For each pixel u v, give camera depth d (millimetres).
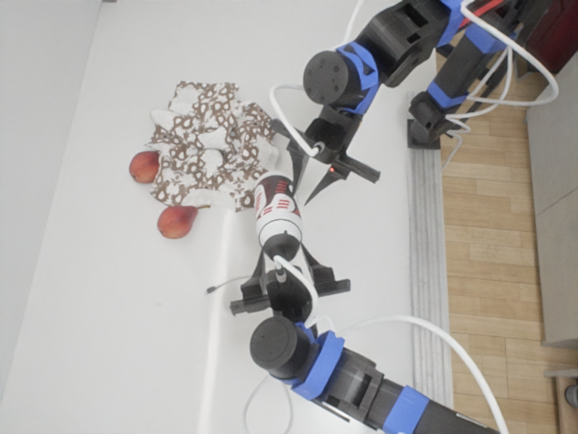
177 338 890
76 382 866
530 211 1817
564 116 1591
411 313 899
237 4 1160
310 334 579
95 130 1044
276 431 834
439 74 820
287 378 558
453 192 1847
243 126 995
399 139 1029
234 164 953
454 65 788
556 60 1820
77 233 963
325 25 1135
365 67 550
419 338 869
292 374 536
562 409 1495
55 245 955
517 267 1743
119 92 1077
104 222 971
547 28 1740
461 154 1902
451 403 847
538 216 1708
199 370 870
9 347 869
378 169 1005
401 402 491
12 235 859
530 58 585
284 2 1160
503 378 1613
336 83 538
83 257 946
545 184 1678
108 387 862
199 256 944
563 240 1528
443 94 830
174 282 927
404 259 937
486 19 710
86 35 1097
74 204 985
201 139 976
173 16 1149
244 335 891
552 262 1583
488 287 1719
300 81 1082
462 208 1824
